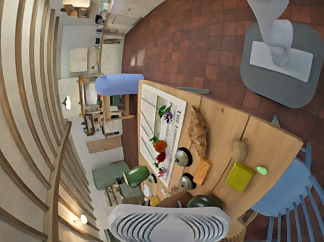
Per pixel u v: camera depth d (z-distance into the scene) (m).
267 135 0.183
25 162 0.783
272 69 0.389
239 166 0.235
